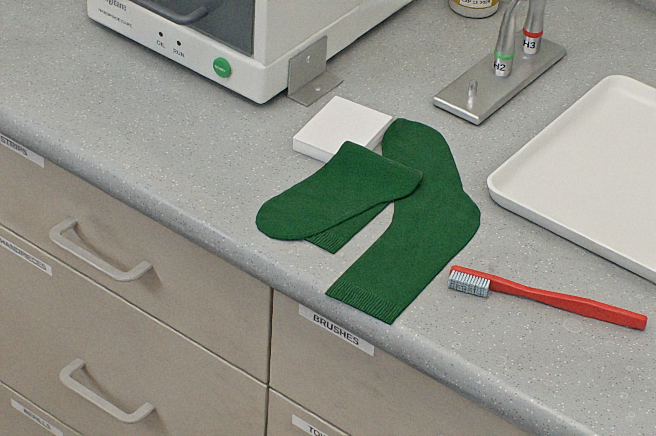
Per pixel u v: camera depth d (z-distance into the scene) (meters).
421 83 1.660
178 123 1.584
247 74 1.586
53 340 1.786
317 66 1.645
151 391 1.711
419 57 1.696
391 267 1.434
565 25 1.760
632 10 1.791
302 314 1.482
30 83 1.621
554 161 1.564
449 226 1.482
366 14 1.687
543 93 1.658
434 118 1.614
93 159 1.537
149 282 1.613
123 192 1.522
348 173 1.521
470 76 1.653
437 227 1.480
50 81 1.626
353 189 1.512
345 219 1.479
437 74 1.674
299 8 1.575
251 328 1.543
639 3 1.795
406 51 1.703
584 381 1.342
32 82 1.623
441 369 1.362
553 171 1.552
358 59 1.687
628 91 1.655
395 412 1.469
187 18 1.560
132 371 1.715
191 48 1.619
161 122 1.584
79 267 1.680
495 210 1.508
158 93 1.621
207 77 1.630
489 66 1.669
